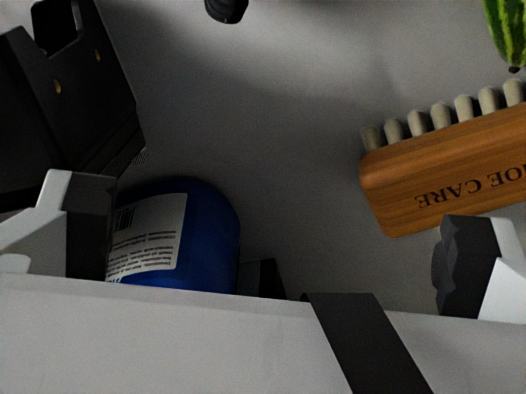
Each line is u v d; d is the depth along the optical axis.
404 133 0.407
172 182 0.419
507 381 0.162
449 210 0.385
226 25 0.379
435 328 0.170
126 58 0.390
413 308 0.469
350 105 0.399
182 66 0.391
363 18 0.375
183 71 0.392
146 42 0.385
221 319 0.165
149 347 0.157
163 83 0.396
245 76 0.393
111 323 0.161
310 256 0.451
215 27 0.380
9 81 0.299
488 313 0.212
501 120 0.369
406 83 0.392
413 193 0.380
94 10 0.373
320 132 0.408
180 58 0.389
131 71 0.393
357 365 0.152
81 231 0.203
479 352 0.167
